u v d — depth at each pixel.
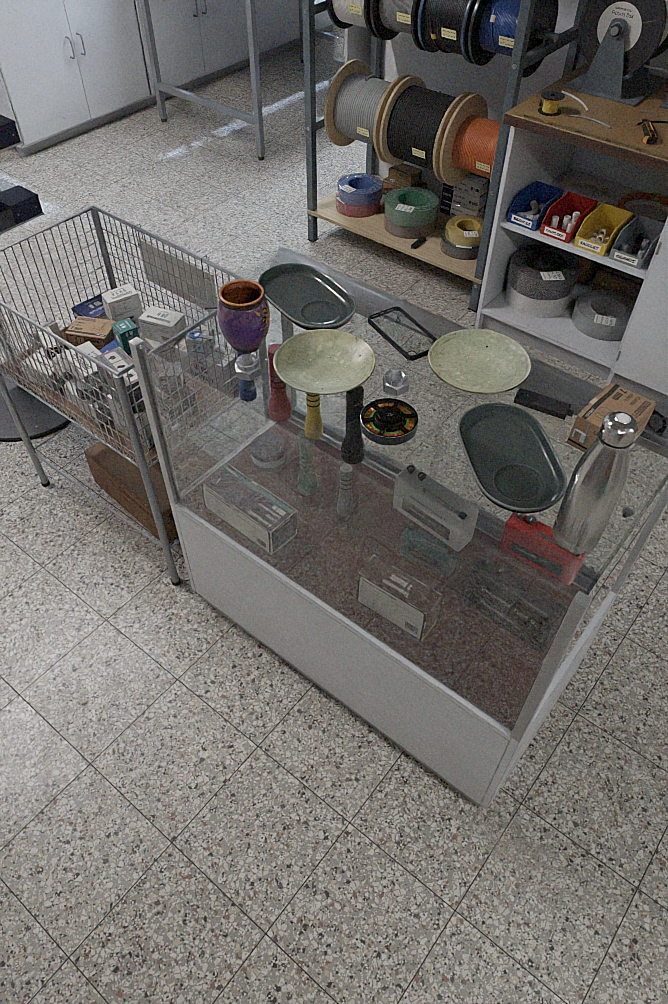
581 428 1.202
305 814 1.757
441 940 1.585
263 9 4.805
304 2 2.756
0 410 2.659
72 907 1.624
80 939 1.584
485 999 1.515
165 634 2.080
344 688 1.807
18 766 1.830
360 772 1.824
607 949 1.575
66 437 2.605
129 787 1.797
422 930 1.597
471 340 1.383
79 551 2.273
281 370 1.315
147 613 2.126
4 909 1.621
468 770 1.628
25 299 3.166
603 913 1.620
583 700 1.953
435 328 1.469
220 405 1.941
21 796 1.782
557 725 1.906
